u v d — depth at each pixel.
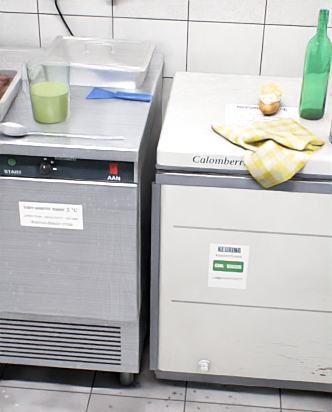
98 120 2.011
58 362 2.315
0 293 2.163
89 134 1.922
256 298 2.186
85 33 2.511
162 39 2.498
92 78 2.197
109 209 1.985
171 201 2.043
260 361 2.308
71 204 1.987
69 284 2.125
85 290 2.131
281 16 2.424
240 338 2.268
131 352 2.268
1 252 2.088
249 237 2.080
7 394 2.375
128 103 2.115
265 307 2.199
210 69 2.537
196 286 2.182
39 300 2.164
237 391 2.408
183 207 2.049
